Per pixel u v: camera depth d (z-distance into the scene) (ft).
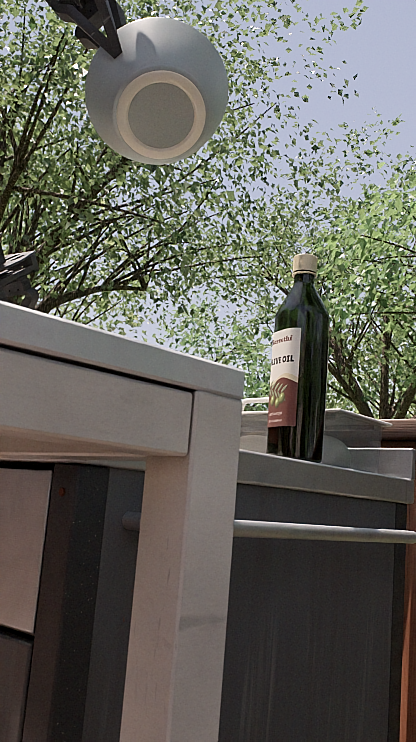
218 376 1.173
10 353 0.911
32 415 0.928
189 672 1.082
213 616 1.127
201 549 1.118
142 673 1.105
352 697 2.936
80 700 1.931
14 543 2.105
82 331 0.986
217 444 1.160
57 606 1.925
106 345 1.014
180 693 1.066
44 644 1.931
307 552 2.763
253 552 2.520
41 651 1.934
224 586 1.149
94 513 2.006
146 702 1.087
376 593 3.130
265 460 2.561
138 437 1.051
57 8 2.210
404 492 3.323
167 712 1.053
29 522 2.075
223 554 1.152
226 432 1.177
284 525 2.361
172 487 1.135
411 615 4.219
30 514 2.079
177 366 1.109
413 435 4.348
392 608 3.223
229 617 2.405
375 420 3.318
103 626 2.009
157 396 1.083
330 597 2.861
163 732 1.052
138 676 1.110
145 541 1.156
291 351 2.939
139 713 1.094
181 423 1.115
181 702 1.067
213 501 1.145
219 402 1.171
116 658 2.036
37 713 1.897
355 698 2.953
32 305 2.861
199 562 1.113
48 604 1.952
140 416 1.057
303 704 2.683
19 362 0.920
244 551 2.484
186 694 1.075
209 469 1.143
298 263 3.079
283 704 2.593
